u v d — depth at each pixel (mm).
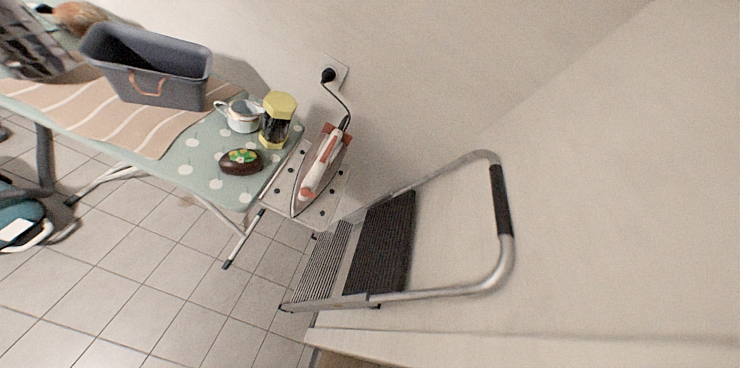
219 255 1211
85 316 917
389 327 614
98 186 1144
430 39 534
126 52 540
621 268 271
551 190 396
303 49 635
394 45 564
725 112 258
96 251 1024
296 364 1117
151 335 966
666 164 281
